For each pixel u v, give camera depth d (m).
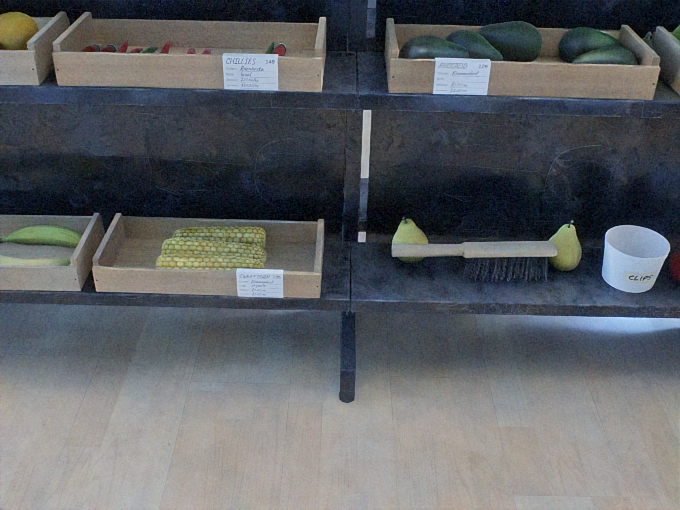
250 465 1.326
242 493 1.276
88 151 1.409
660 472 1.328
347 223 1.447
